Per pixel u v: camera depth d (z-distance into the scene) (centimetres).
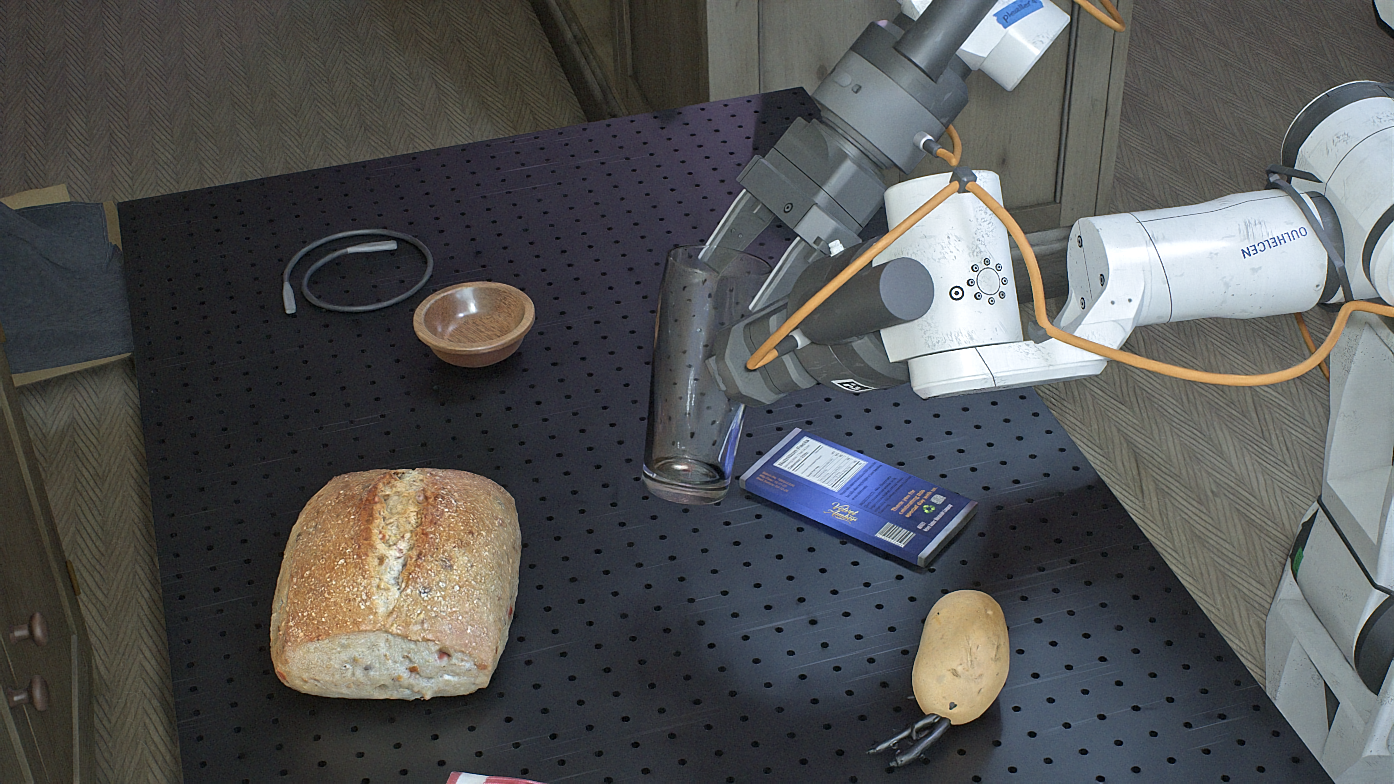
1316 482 271.2
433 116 367.7
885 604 140.7
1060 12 131.5
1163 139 351.3
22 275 318.7
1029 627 138.3
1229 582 255.1
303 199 190.7
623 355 167.3
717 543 146.8
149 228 187.1
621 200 189.2
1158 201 333.8
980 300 105.1
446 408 161.9
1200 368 294.0
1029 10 130.3
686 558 145.5
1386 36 381.5
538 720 132.4
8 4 414.9
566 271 178.5
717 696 133.7
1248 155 345.6
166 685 246.0
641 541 147.3
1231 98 363.0
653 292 175.1
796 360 119.0
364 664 130.6
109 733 239.6
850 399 161.0
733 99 204.7
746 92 277.1
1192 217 108.2
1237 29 386.2
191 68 387.4
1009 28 130.2
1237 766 127.0
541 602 142.1
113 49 395.6
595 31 364.4
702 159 194.5
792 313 116.6
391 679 131.1
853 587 142.3
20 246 319.6
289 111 371.2
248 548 148.1
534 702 133.8
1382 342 150.0
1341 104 111.1
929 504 148.2
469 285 170.1
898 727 130.8
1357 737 158.9
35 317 314.4
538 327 171.2
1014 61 130.8
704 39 272.4
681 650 137.5
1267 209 108.3
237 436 159.7
